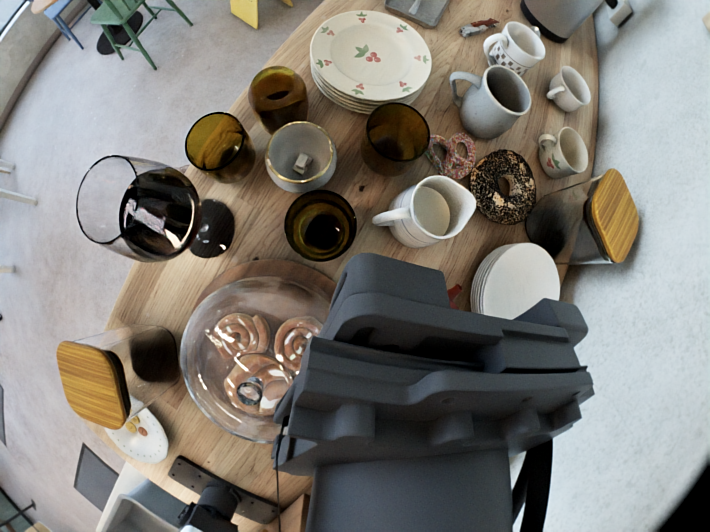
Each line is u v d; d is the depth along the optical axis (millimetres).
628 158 284
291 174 394
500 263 320
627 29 280
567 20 344
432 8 436
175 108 1421
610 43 362
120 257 1323
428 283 54
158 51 1492
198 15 1520
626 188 223
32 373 1237
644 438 75
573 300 320
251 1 1292
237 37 1471
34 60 1531
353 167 399
